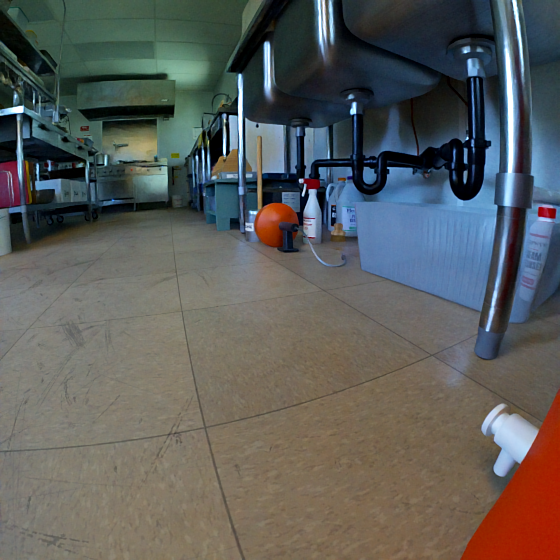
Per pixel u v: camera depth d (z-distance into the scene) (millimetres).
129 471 185
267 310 525
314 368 344
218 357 369
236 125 2048
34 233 2083
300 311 519
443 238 1058
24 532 112
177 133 5589
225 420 255
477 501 147
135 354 364
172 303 555
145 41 3170
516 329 398
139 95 4330
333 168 1775
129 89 4231
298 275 744
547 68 554
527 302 505
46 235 1854
